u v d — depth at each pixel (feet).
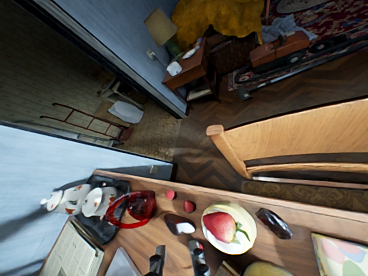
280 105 3.134
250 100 3.730
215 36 3.751
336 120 0.466
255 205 0.618
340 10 3.509
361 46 2.668
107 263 0.945
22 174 1.481
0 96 4.520
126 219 1.061
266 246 0.528
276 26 4.586
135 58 3.166
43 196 1.597
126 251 0.903
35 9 2.004
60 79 5.988
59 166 1.755
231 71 4.922
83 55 6.946
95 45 2.495
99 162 2.184
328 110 0.433
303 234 0.489
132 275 0.751
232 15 3.261
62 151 1.801
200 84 4.624
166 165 3.647
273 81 3.468
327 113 0.445
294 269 0.460
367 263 0.358
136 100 8.288
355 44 2.839
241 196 0.671
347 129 0.496
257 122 0.556
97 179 1.737
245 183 1.471
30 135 1.570
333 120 0.468
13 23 4.986
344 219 0.453
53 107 5.660
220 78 4.869
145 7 3.741
